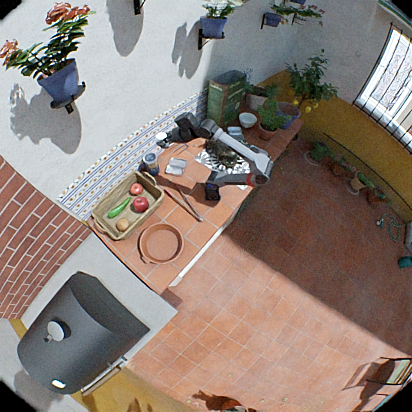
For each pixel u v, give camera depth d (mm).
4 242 476
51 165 582
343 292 1573
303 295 1581
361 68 1218
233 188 1065
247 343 1373
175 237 918
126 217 953
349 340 1297
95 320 490
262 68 1443
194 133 699
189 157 1150
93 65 463
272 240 1835
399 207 1954
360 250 1789
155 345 1332
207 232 945
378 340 1214
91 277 821
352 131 1890
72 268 899
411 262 1468
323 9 912
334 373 1108
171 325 1435
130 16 399
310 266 1715
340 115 1862
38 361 334
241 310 1522
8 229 481
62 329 409
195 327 1438
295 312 1504
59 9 134
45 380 293
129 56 545
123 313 734
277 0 768
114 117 710
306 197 2078
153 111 876
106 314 596
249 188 1069
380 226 1915
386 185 1962
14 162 425
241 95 1151
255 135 1268
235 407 896
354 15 727
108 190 958
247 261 1734
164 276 837
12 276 561
